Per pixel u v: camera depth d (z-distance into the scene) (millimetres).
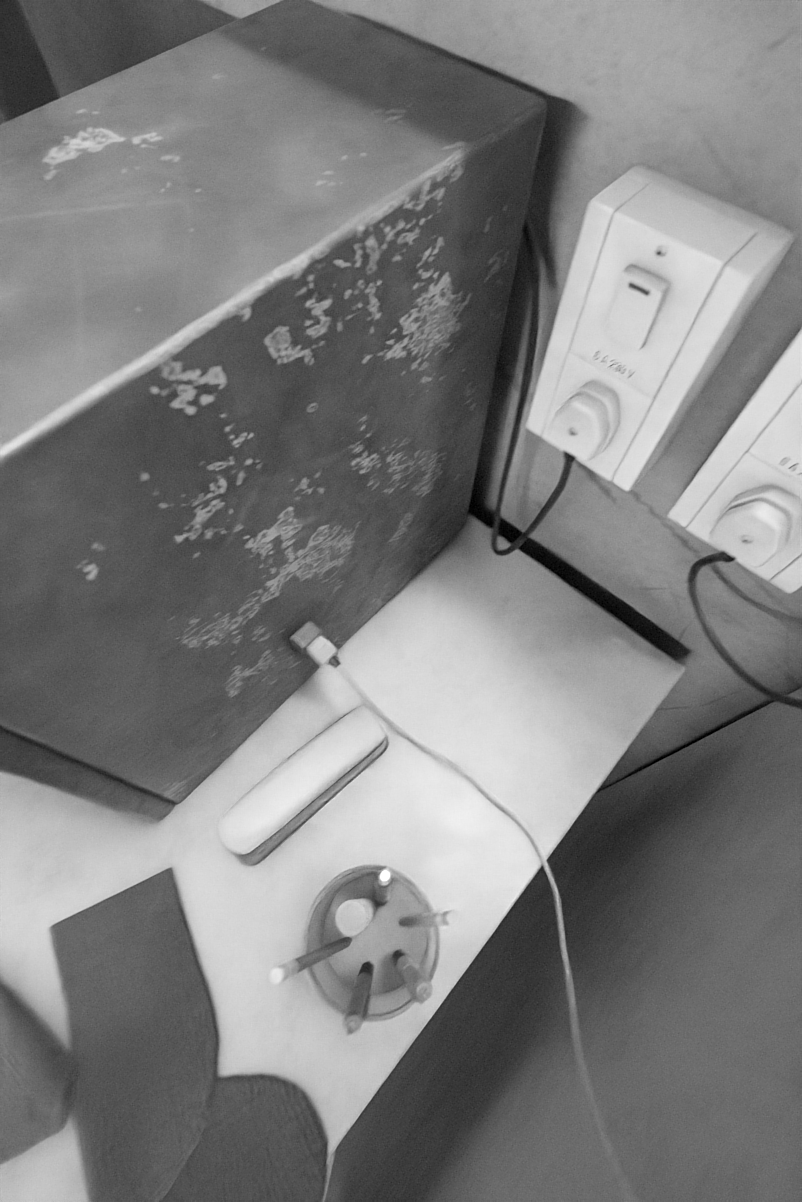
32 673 249
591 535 545
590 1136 287
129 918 439
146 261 220
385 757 495
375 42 297
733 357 347
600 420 362
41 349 199
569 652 537
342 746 449
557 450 500
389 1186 485
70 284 214
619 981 382
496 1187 332
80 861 459
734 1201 191
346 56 291
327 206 236
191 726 396
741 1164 199
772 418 309
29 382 193
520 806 478
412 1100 609
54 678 261
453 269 299
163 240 226
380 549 456
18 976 426
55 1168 379
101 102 271
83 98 273
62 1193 374
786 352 282
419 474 424
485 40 323
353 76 282
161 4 466
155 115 266
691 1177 214
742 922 305
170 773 417
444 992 422
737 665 393
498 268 331
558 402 401
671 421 356
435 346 332
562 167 340
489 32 319
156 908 442
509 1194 314
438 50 344
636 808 660
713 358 328
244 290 213
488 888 451
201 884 452
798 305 306
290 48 294
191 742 412
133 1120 383
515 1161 334
